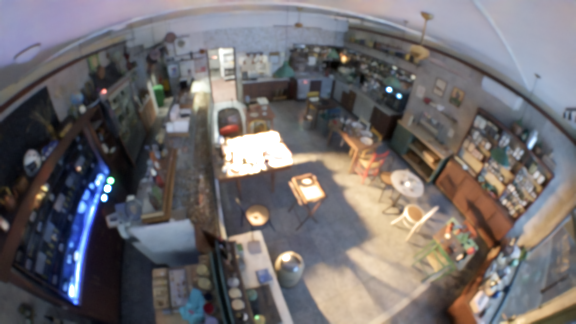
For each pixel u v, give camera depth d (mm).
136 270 2164
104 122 2748
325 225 3204
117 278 1832
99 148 2260
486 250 2387
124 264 2175
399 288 2230
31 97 905
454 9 693
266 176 4078
